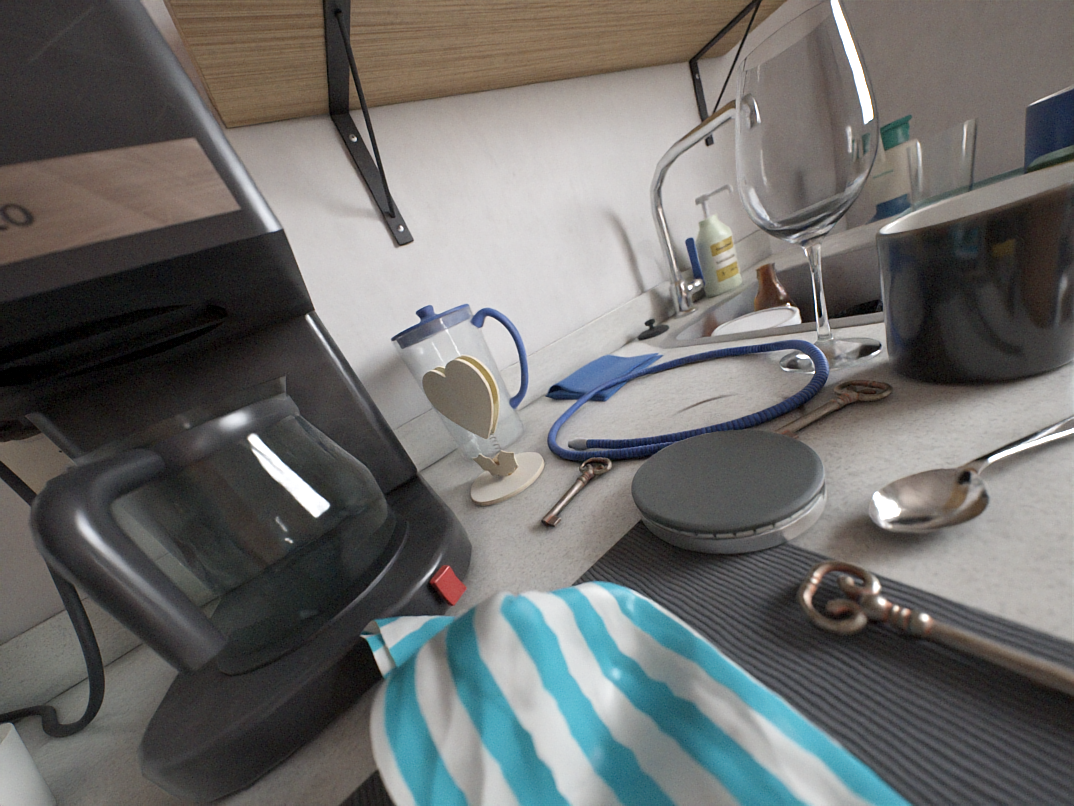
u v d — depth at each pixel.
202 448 0.168
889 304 0.219
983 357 0.191
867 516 0.157
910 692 0.101
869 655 0.112
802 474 0.169
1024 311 0.175
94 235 0.119
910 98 0.897
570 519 0.247
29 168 0.111
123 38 0.118
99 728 0.259
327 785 0.150
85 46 0.114
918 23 0.833
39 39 0.110
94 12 0.115
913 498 0.151
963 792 0.083
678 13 0.527
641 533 0.201
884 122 0.950
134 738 0.232
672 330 0.611
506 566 0.230
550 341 0.597
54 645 0.331
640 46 0.567
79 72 0.114
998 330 0.183
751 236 0.836
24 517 0.324
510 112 0.522
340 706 0.173
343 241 0.430
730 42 0.698
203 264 0.144
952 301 0.188
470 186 0.502
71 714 0.295
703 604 0.149
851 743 0.097
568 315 0.610
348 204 0.429
